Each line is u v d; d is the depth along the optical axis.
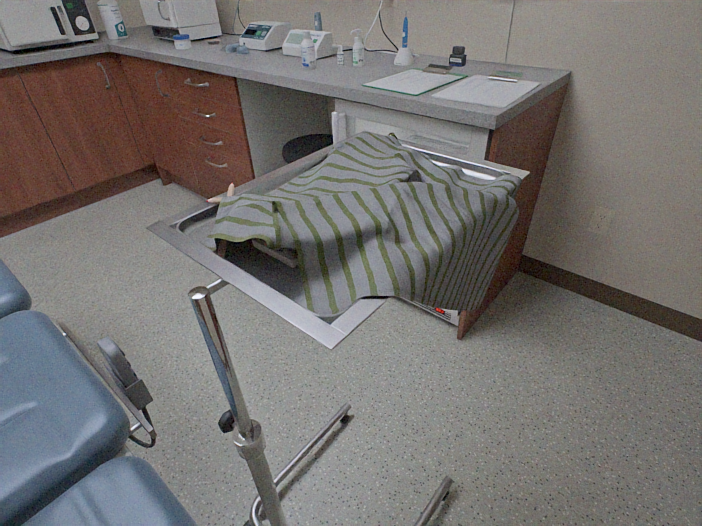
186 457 1.283
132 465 0.632
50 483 0.629
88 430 0.678
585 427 1.321
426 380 1.487
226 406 1.426
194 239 0.569
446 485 1.129
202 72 1.913
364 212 0.506
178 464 1.265
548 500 1.149
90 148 2.490
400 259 0.467
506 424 1.338
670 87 1.291
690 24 1.194
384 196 0.533
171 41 2.314
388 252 0.470
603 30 1.331
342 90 1.366
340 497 1.173
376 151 0.685
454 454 1.263
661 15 1.225
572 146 1.560
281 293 0.443
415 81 1.371
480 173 0.703
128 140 2.641
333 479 1.214
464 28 1.610
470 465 1.234
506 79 1.326
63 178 2.438
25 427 0.685
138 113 2.584
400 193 0.534
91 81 2.366
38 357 0.809
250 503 1.167
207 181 2.413
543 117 1.384
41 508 0.630
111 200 2.727
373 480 1.208
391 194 0.535
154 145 2.659
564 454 1.252
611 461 1.231
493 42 1.566
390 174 0.614
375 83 1.365
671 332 1.636
